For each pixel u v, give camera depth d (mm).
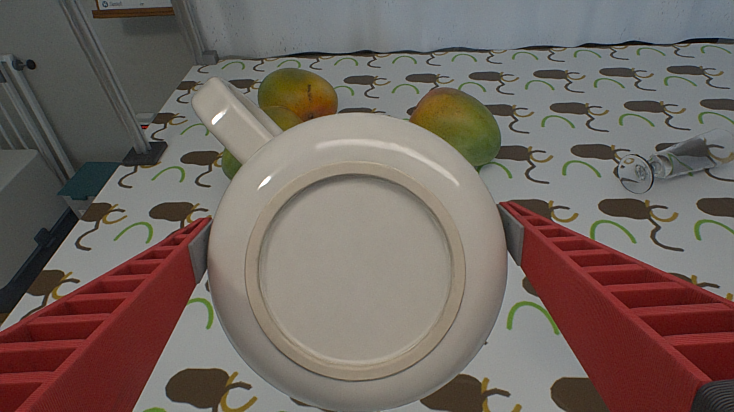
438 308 111
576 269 88
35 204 1713
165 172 765
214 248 114
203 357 503
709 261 558
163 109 927
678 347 64
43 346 71
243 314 111
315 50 1091
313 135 111
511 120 818
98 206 709
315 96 752
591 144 750
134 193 728
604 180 682
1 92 1743
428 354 110
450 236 108
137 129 761
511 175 704
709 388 56
